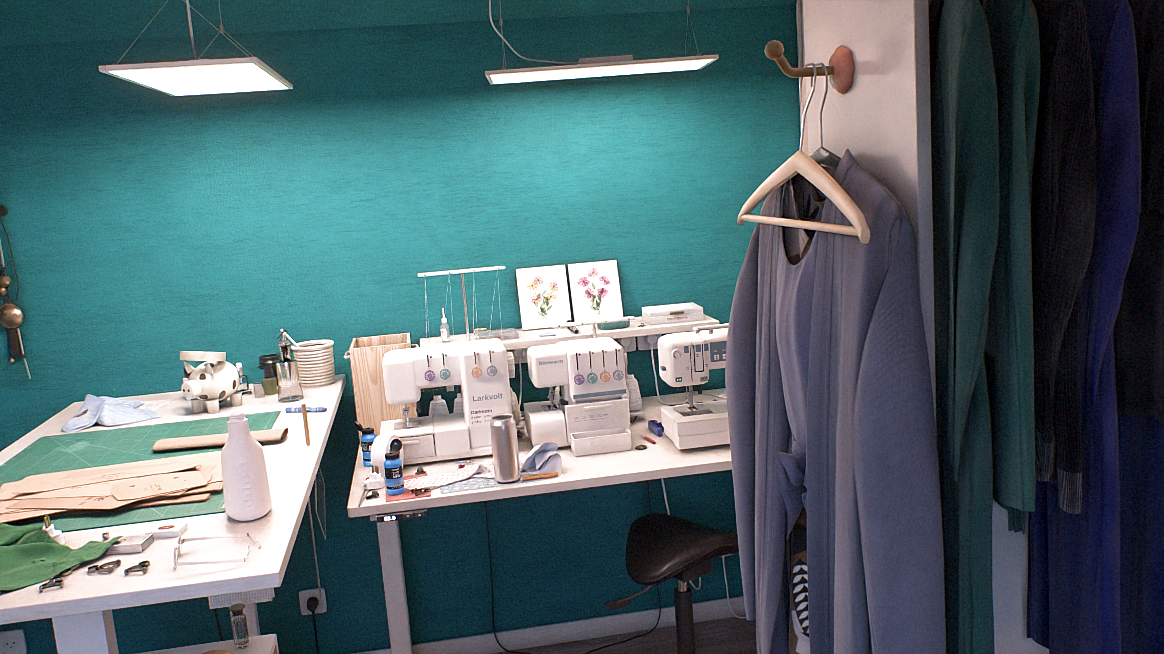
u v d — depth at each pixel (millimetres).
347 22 3033
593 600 3457
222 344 3121
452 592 3367
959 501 1116
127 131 2983
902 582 1110
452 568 3354
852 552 1172
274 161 3066
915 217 1124
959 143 997
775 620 1469
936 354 1287
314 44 3036
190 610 3227
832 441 1245
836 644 1227
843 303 1176
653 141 3255
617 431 2802
